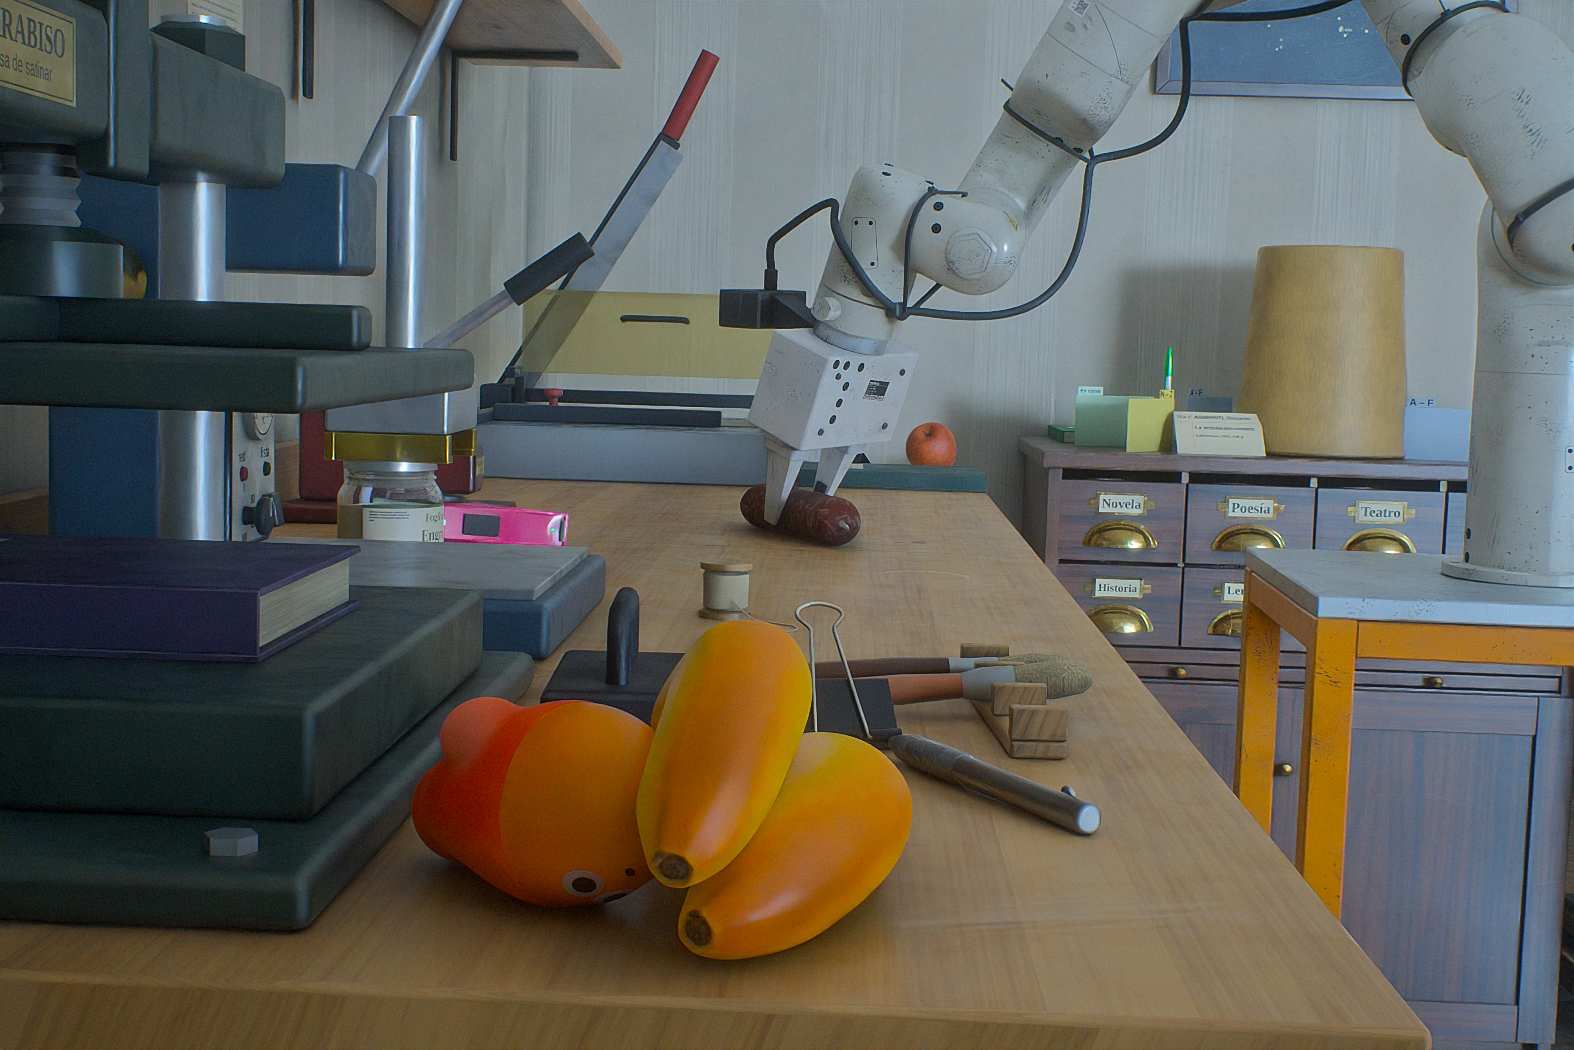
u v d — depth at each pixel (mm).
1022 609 1349
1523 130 1434
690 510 2009
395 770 727
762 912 565
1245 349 3060
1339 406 2925
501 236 3124
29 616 720
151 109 801
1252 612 1725
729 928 562
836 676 1008
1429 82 1483
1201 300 3336
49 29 693
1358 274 2923
